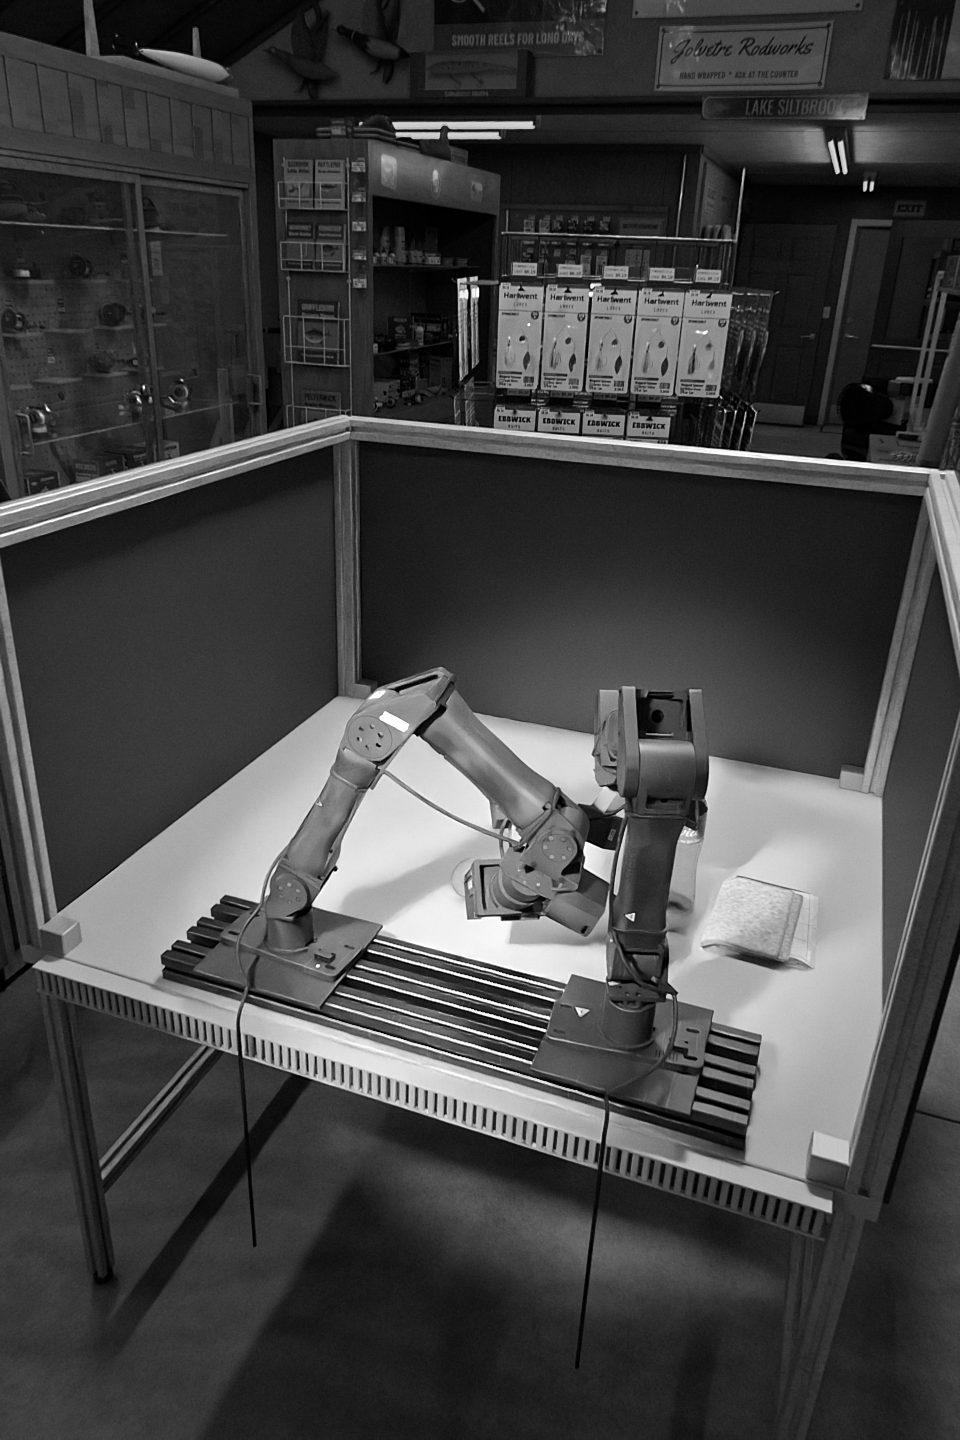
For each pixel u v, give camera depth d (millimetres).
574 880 1195
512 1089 1216
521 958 1445
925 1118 2131
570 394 2093
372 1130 2051
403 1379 1599
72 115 2692
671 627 1991
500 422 2051
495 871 1333
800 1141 1159
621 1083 1138
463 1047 1230
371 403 4797
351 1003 1286
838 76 5437
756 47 5502
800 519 1831
